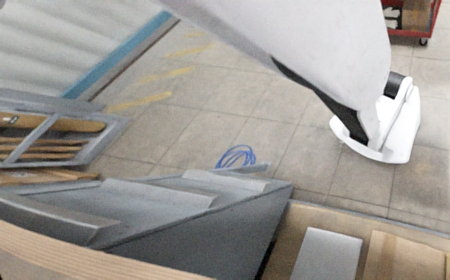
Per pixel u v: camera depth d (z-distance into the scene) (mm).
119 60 1340
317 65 105
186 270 397
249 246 554
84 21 1204
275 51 90
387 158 637
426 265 619
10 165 826
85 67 1232
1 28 962
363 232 674
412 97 730
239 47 159
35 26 1055
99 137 1063
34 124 888
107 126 1093
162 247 349
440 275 607
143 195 441
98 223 288
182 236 376
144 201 420
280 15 72
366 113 337
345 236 666
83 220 290
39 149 918
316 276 622
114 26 1316
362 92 199
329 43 107
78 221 286
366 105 236
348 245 654
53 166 1014
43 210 298
